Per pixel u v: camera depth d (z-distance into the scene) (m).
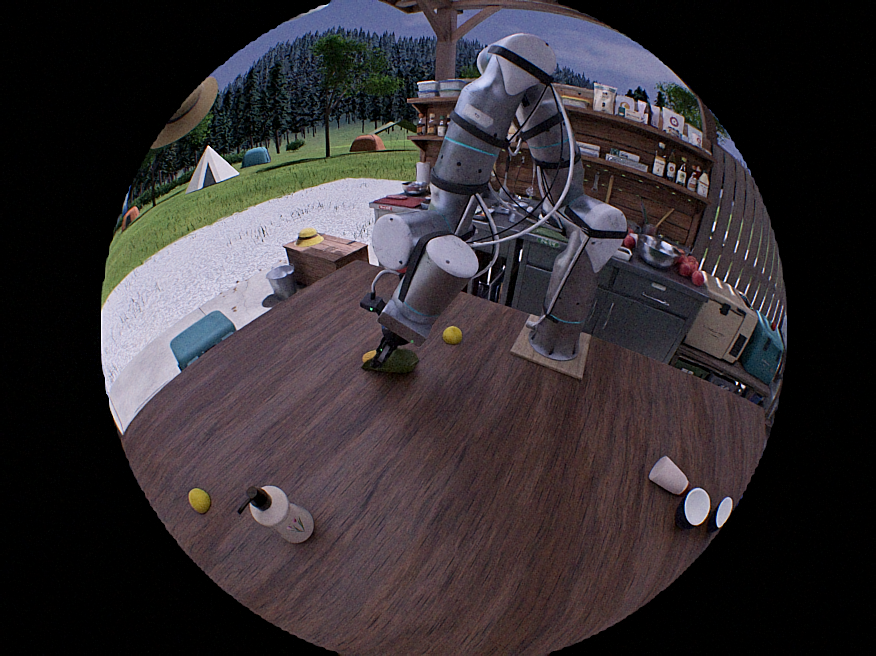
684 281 1.159
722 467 0.437
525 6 1.021
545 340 0.759
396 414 0.619
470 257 0.459
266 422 0.568
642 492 0.450
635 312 1.371
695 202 1.296
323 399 0.637
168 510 0.307
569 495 0.468
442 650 0.230
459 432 0.588
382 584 0.336
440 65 1.681
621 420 0.604
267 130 36.461
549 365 0.741
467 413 0.628
